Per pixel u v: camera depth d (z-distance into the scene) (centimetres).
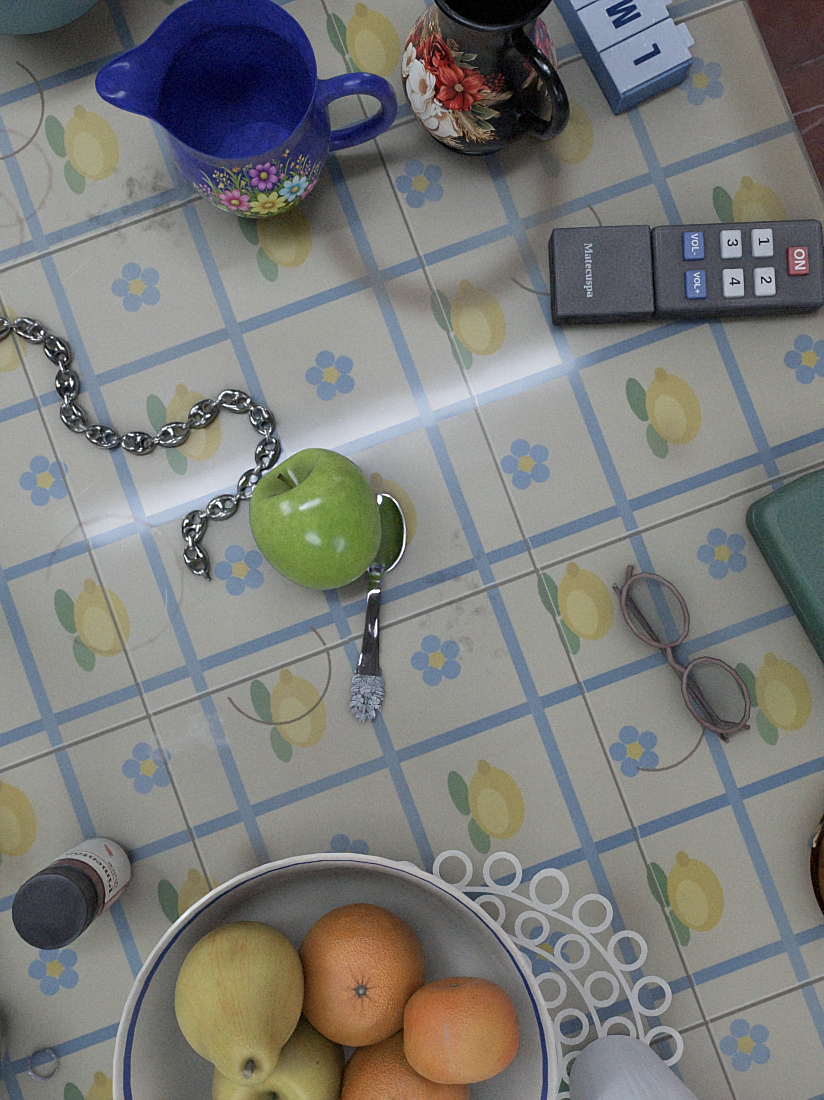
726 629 67.5
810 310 67.0
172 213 68.6
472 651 67.4
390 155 68.8
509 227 68.6
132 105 56.8
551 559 67.7
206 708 67.2
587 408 68.1
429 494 67.8
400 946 57.4
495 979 61.4
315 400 68.1
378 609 66.6
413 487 67.9
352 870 61.7
